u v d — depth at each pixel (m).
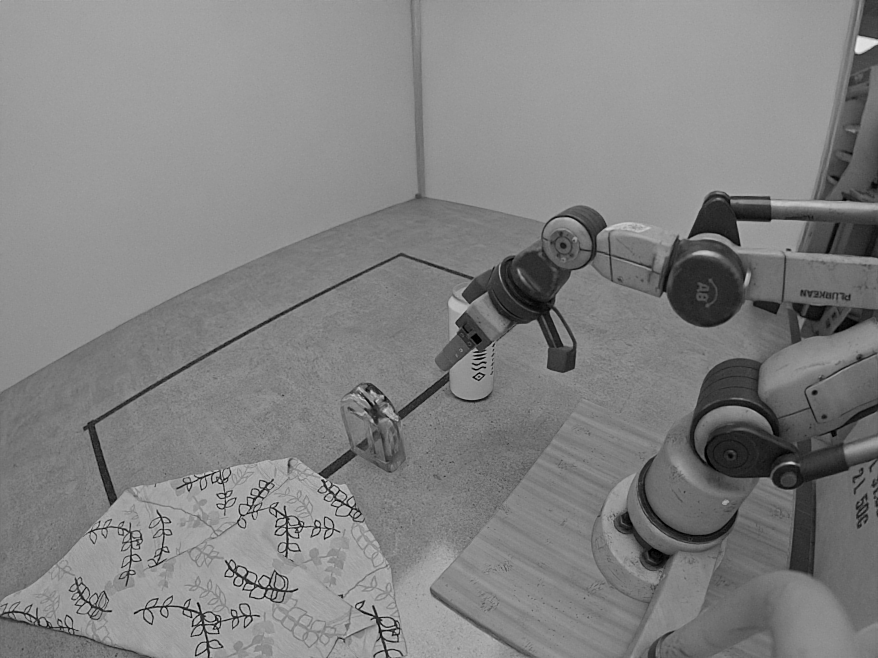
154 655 0.246
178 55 0.662
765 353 0.651
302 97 0.974
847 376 0.168
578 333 0.726
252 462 0.485
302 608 0.322
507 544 0.382
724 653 0.246
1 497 0.361
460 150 1.313
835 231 2.391
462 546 0.395
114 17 0.511
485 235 1.145
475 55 1.095
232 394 0.596
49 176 0.543
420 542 0.399
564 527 0.394
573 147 1.063
